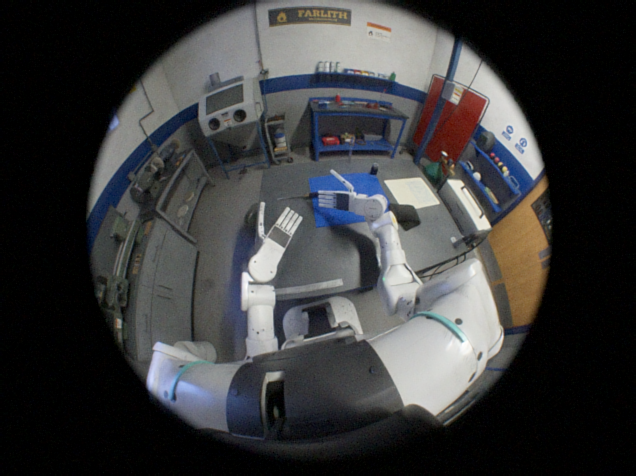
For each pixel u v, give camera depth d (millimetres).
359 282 546
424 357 62
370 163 927
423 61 1076
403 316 293
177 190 1566
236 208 1840
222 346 994
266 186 817
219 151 2208
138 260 617
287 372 75
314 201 745
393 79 1405
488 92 524
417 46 862
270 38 855
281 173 873
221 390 53
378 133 2313
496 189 978
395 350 77
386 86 1613
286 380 67
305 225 679
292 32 832
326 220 687
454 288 121
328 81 1570
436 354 60
